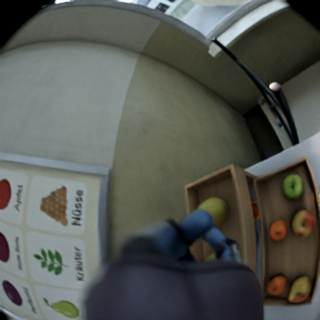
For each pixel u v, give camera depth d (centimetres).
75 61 33.4
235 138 81.7
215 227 12.9
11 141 16.0
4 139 14.3
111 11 24.5
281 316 13.0
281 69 57.2
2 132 13.6
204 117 66.6
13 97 15.4
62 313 11.0
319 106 36.8
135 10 29.8
